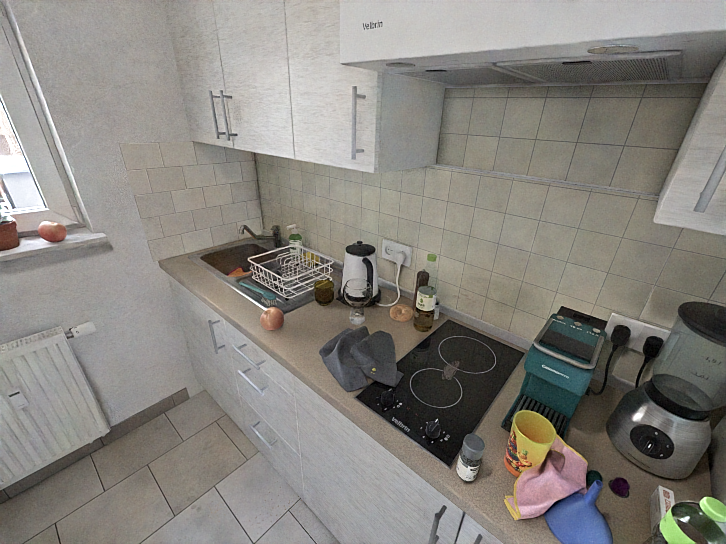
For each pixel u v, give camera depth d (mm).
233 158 1706
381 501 908
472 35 494
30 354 1257
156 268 1593
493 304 1114
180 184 1555
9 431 1288
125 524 1361
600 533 566
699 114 503
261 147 1170
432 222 1170
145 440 1706
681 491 673
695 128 475
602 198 818
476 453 626
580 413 844
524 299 1036
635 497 658
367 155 864
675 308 792
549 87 817
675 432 653
